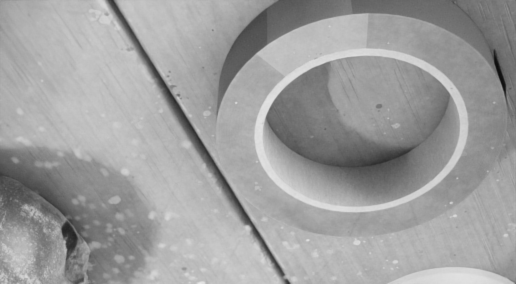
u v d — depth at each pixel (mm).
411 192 394
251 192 393
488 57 358
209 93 393
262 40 352
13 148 412
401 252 454
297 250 453
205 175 422
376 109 398
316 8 346
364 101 396
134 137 408
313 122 403
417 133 407
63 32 374
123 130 405
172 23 372
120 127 404
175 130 405
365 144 411
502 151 413
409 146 411
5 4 366
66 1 365
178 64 384
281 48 347
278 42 346
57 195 430
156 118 401
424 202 397
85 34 374
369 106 397
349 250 453
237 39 373
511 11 367
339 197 402
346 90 392
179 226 442
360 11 339
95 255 455
